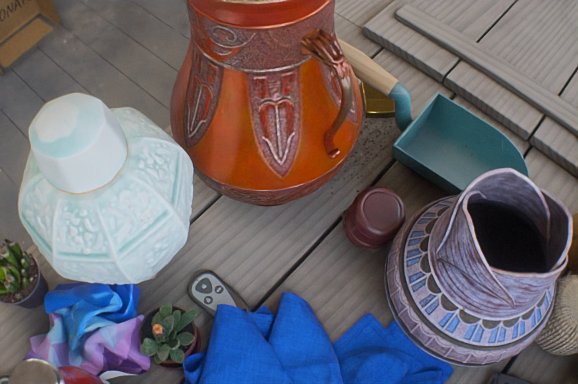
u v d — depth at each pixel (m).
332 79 0.444
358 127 0.506
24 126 1.713
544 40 0.701
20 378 0.330
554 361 0.507
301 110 0.436
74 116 0.345
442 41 0.679
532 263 0.497
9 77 1.824
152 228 0.400
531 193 0.404
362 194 0.509
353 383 0.476
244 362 0.484
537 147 0.628
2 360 0.508
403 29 0.702
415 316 0.437
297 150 0.459
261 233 0.580
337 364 0.487
